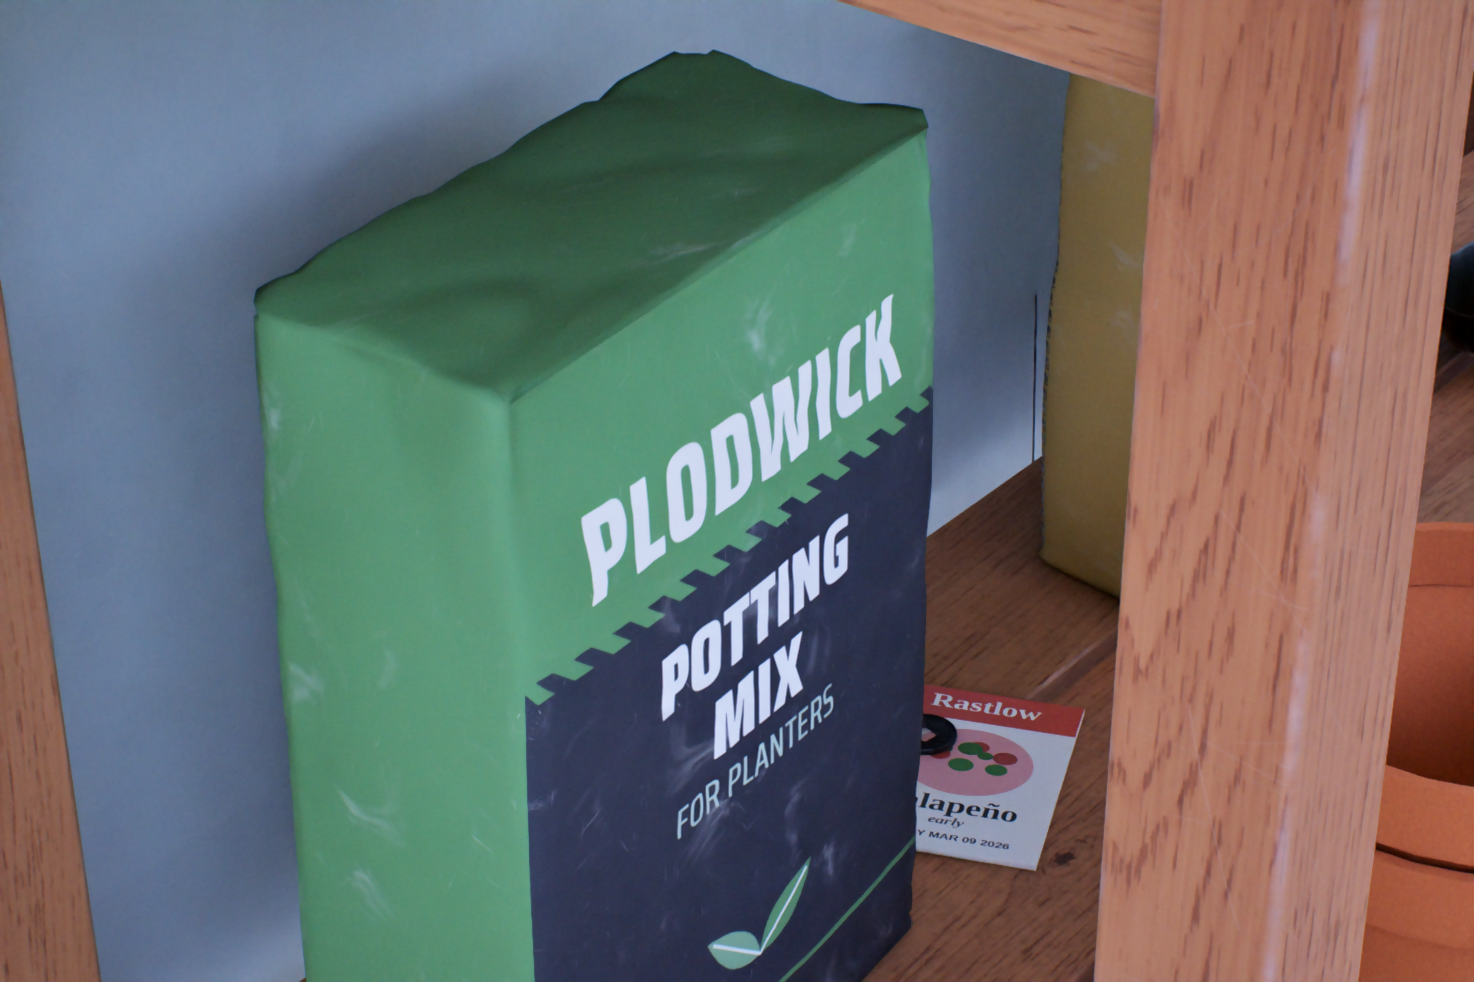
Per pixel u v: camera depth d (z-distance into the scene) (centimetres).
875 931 122.4
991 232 151.6
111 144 105.1
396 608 97.5
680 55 111.8
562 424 94.4
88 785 114.4
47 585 109.8
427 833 101.8
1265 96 58.1
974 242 150.7
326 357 95.5
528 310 95.5
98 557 111.3
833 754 114.0
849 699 113.9
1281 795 65.1
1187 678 65.4
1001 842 130.1
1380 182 58.4
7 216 102.6
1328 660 64.1
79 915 108.4
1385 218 59.1
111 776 115.2
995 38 62.9
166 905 120.6
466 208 100.9
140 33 104.7
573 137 105.5
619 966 106.1
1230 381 61.4
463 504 93.8
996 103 148.5
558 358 93.1
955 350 153.5
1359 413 61.2
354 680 100.4
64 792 105.7
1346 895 69.4
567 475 95.1
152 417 110.4
